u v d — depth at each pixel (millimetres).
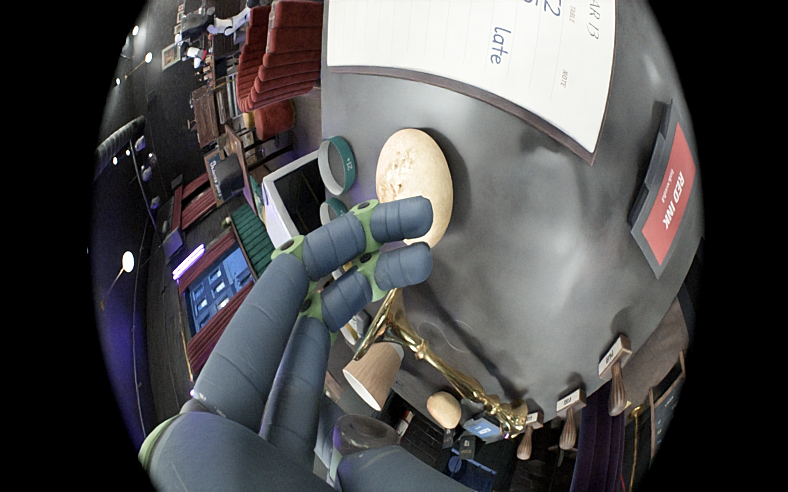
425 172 145
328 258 70
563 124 88
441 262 226
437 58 124
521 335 191
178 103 2166
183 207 2647
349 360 776
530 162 126
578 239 116
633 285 76
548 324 162
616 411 55
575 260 123
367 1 127
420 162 146
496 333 214
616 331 98
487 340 228
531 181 131
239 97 923
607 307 105
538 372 190
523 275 165
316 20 807
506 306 191
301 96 1655
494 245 175
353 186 269
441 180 148
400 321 218
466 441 395
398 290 192
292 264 59
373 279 80
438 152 152
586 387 139
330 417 50
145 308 966
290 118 1790
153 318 1035
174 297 1475
